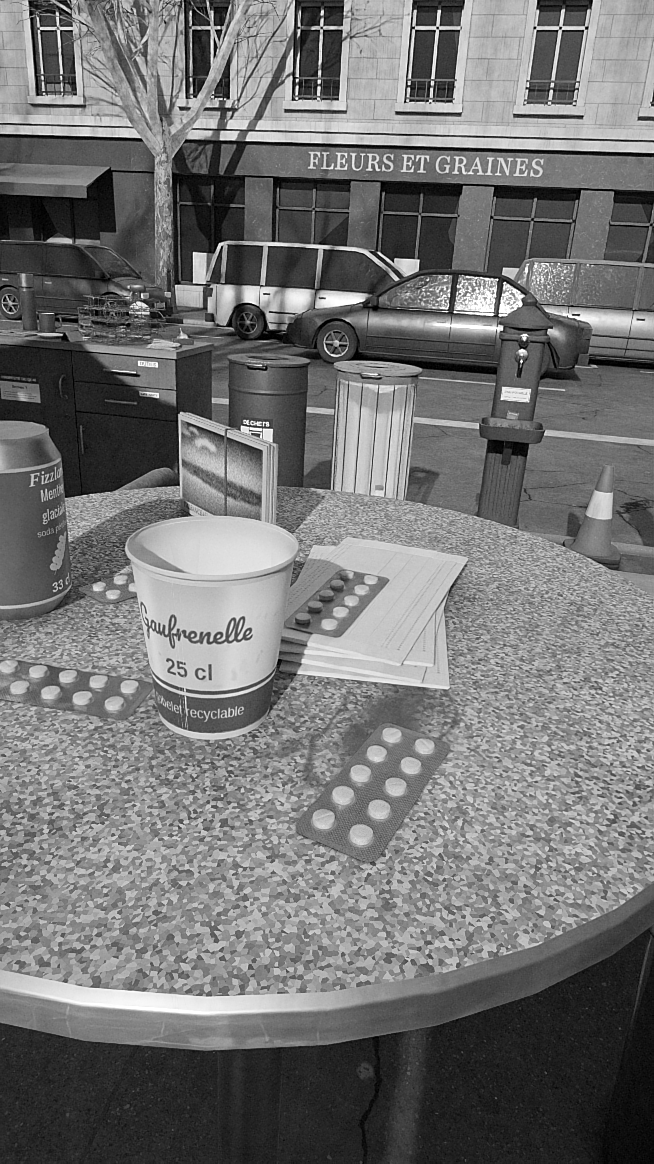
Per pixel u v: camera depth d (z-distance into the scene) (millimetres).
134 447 3735
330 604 474
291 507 717
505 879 291
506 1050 1378
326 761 354
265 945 257
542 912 277
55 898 271
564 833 317
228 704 356
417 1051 1367
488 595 547
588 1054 1380
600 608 537
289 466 3710
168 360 3530
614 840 315
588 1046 1394
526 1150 1222
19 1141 1193
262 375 3495
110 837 300
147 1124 1227
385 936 263
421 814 323
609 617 523
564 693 424
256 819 315
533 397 3508
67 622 471
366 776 339
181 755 352
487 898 282
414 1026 252
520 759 364
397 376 3405
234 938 259
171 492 741
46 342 3621
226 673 347
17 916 263
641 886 292
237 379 3557
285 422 3606
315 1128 1236
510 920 273
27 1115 1230
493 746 373
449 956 257
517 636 488
